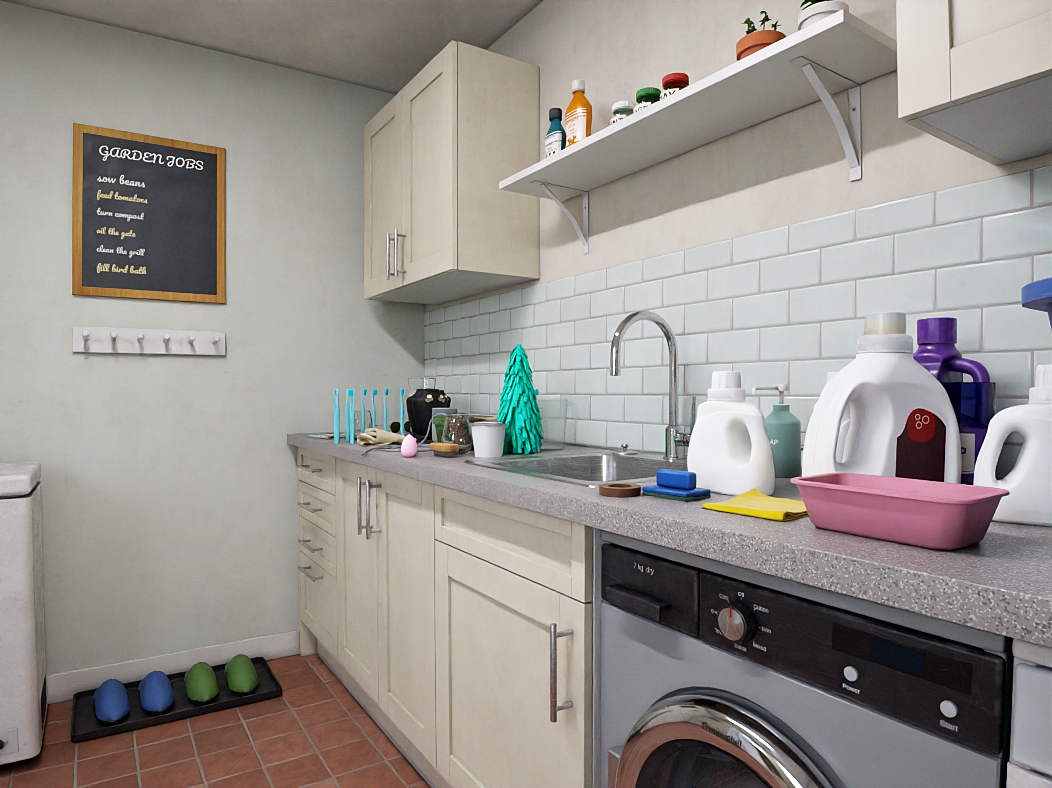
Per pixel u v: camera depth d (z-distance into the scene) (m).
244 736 2.024
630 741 0.982
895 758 0.694
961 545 0.682
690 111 1.415
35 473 1.939
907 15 0.883
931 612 0.599
